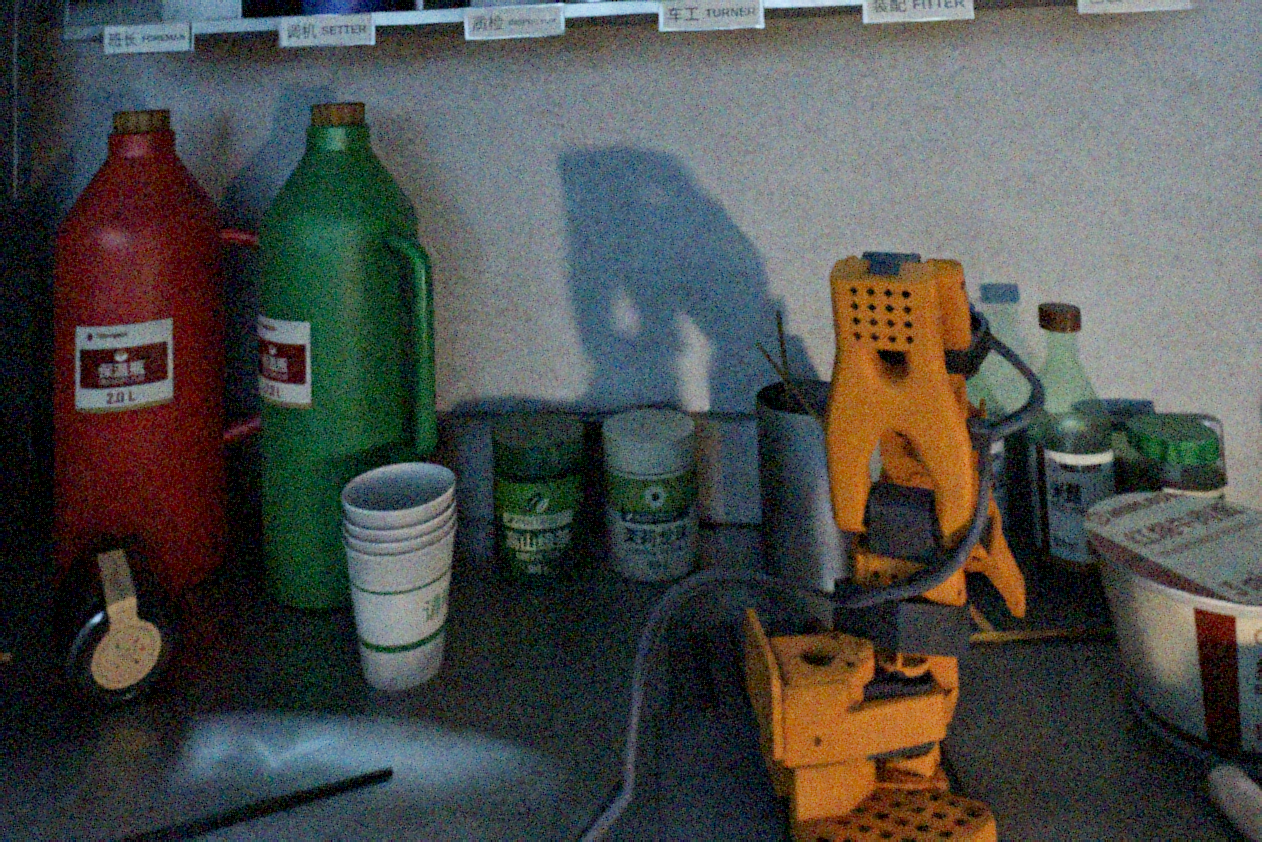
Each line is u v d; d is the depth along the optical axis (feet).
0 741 1.860
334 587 2.276
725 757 1.536
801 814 1.339
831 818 1.339
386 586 1.958
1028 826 1.560
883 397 1.488
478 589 2.348
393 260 2.417
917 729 1.379
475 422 2.726
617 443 2.400
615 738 1.803
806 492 2.291
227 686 2.004
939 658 1.523
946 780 1.394
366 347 2.345
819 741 1.353
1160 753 1.711
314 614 2.264
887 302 1.463
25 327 2.734
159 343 2.382
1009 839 1.535
